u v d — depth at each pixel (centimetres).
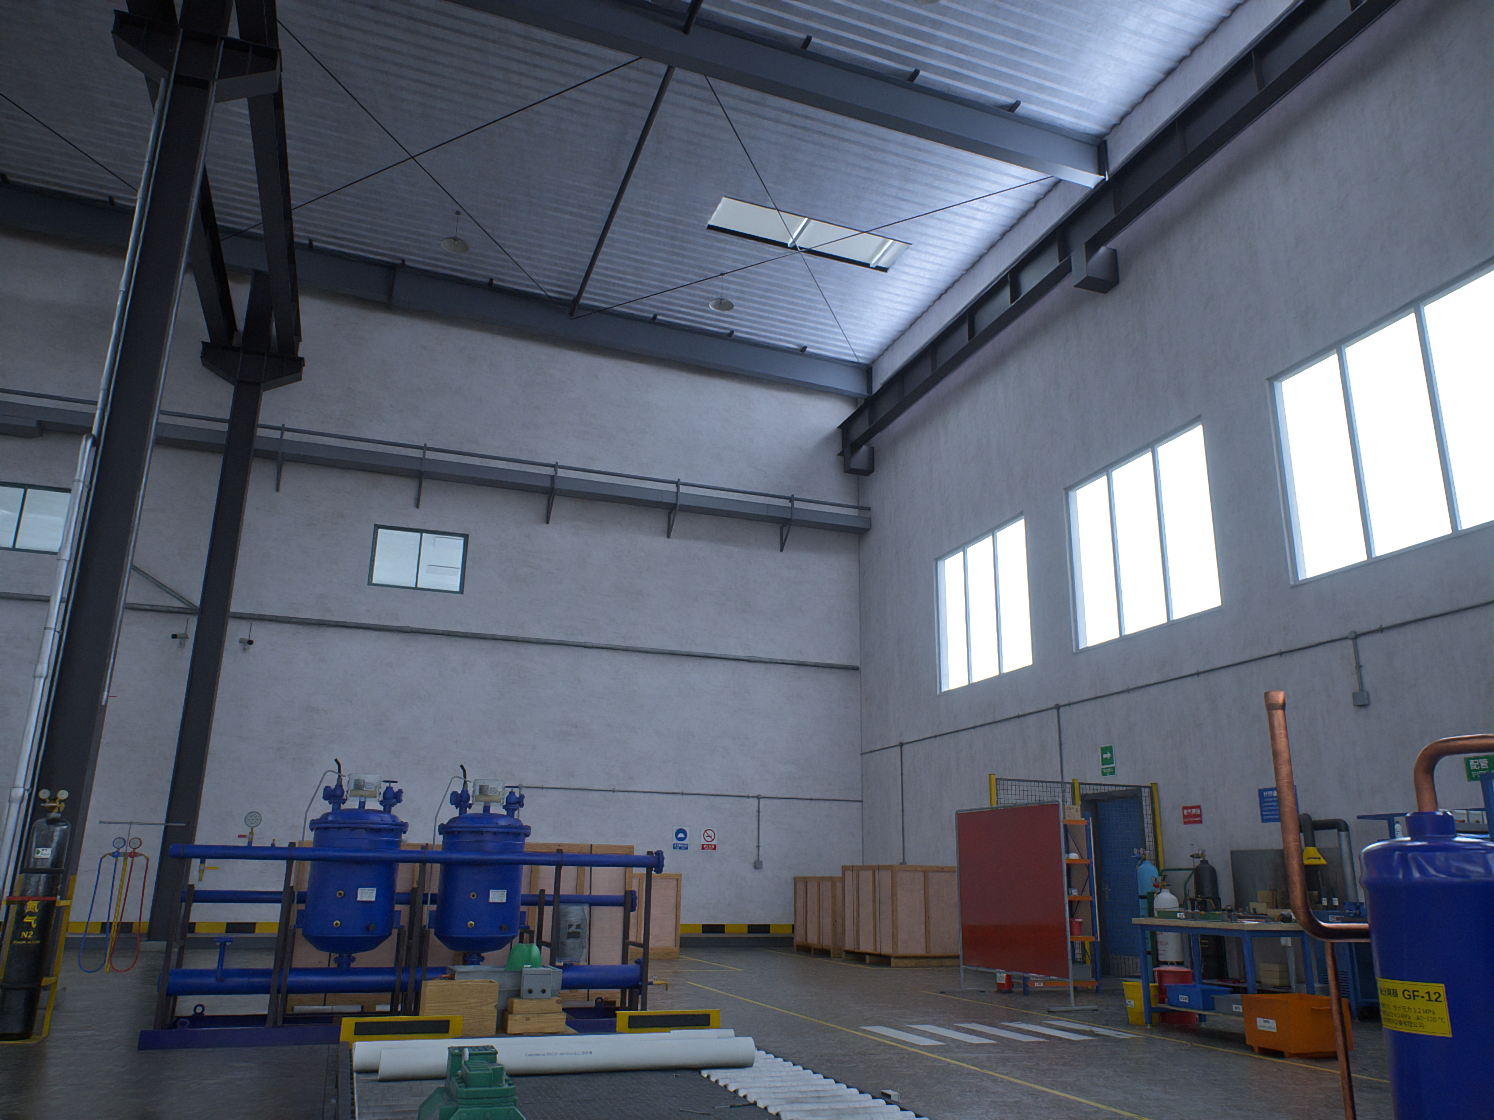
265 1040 682.9
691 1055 454.0
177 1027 668.0
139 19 1088.5
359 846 740.3
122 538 973.9
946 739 1738.8
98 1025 763.8
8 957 697.1
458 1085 243.8
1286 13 1216.1
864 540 2116.4
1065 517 1502.5
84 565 958.1
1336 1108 536.9
